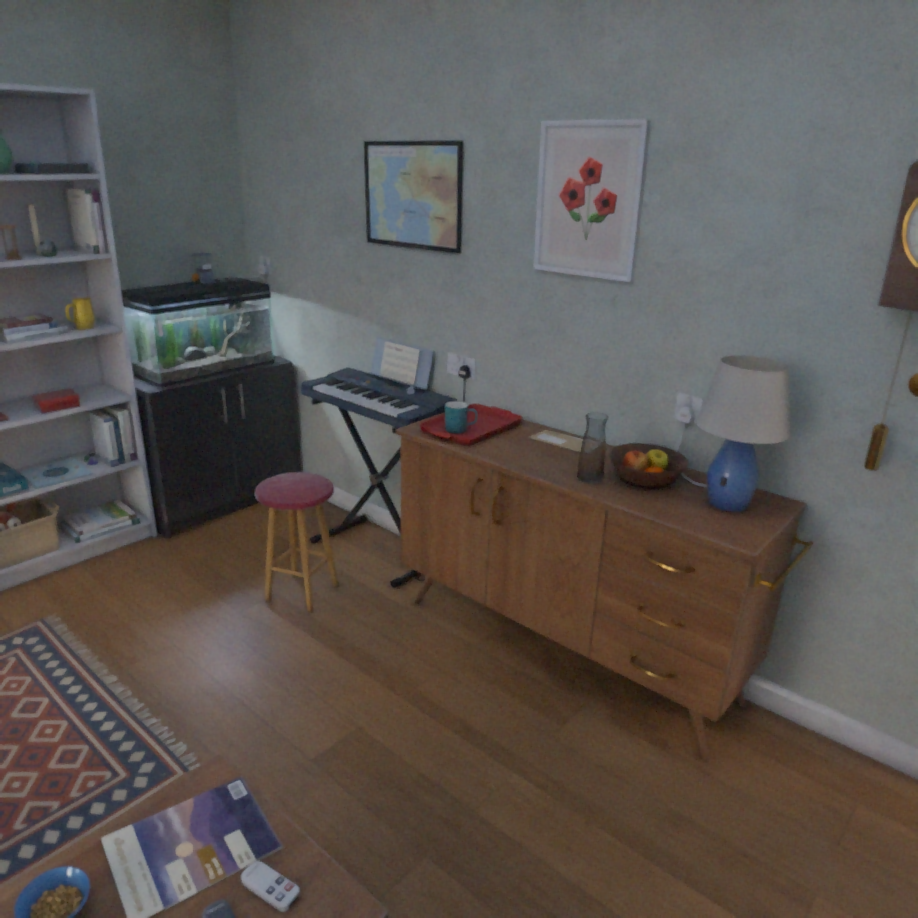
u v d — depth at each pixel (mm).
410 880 1760
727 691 2015
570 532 2187
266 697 2359
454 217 2683
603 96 2180
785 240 1949
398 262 2954
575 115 2258
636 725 2281
